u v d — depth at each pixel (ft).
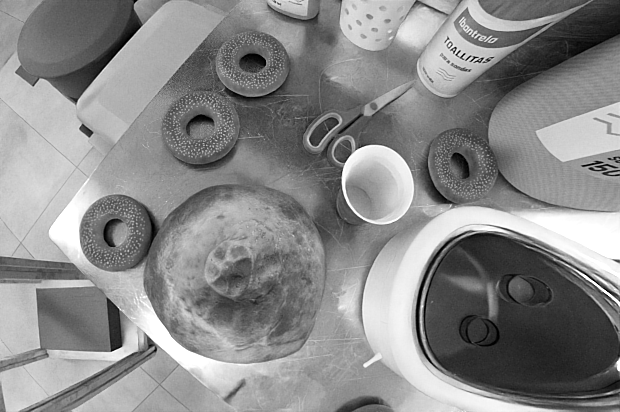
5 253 5.234
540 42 1.181
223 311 1.265
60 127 5.357
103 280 1.552
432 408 1.053
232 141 1.425
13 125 5.659
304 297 1.197
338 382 1.201
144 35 2.755
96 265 1.476
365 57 1.398
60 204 5.099
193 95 1.473
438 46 1.078
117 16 2.890
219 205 1.333
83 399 2.437
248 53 1.513
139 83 2.662
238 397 1.303
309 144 1.374
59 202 5.110
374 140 1.333
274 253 1.299
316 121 1.383
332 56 1.445
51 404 2.046
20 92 5.766
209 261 1.376
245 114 1.512
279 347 1.200
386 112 1.334
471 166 1.131
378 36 1.267
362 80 1.388
